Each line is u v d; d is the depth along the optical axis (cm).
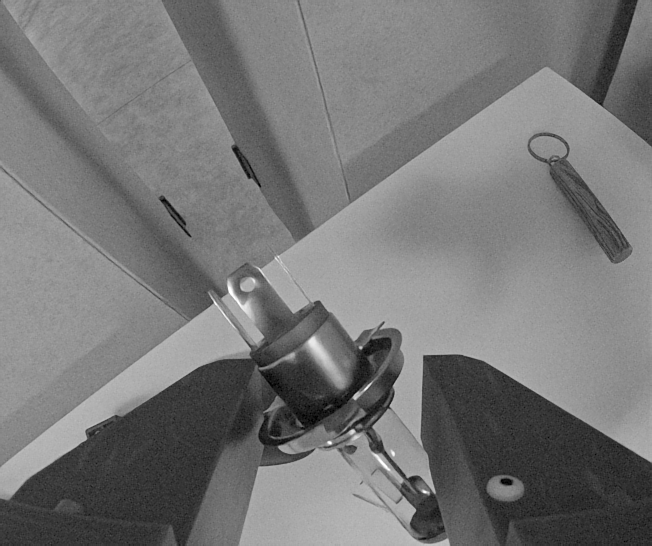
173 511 6.8
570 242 29.5
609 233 27.1
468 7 33.1
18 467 29.1
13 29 42.4
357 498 25.4
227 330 31.0
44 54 207.9
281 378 10.7
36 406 36.0
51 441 29.6
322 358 10.6
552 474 7.3
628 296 27.4
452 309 29.1
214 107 165.7
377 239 31.9
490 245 30.4
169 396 10.6
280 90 38.5
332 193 46.4
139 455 8.2
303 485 26.2
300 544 24.8
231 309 31.6
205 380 11.4
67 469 7.6
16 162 22.5
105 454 8.2
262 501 26.2
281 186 71.8
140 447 8.5
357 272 31.2
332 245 32.3
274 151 58.4
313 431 9.6
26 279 26.6
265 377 11.1
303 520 25.4
